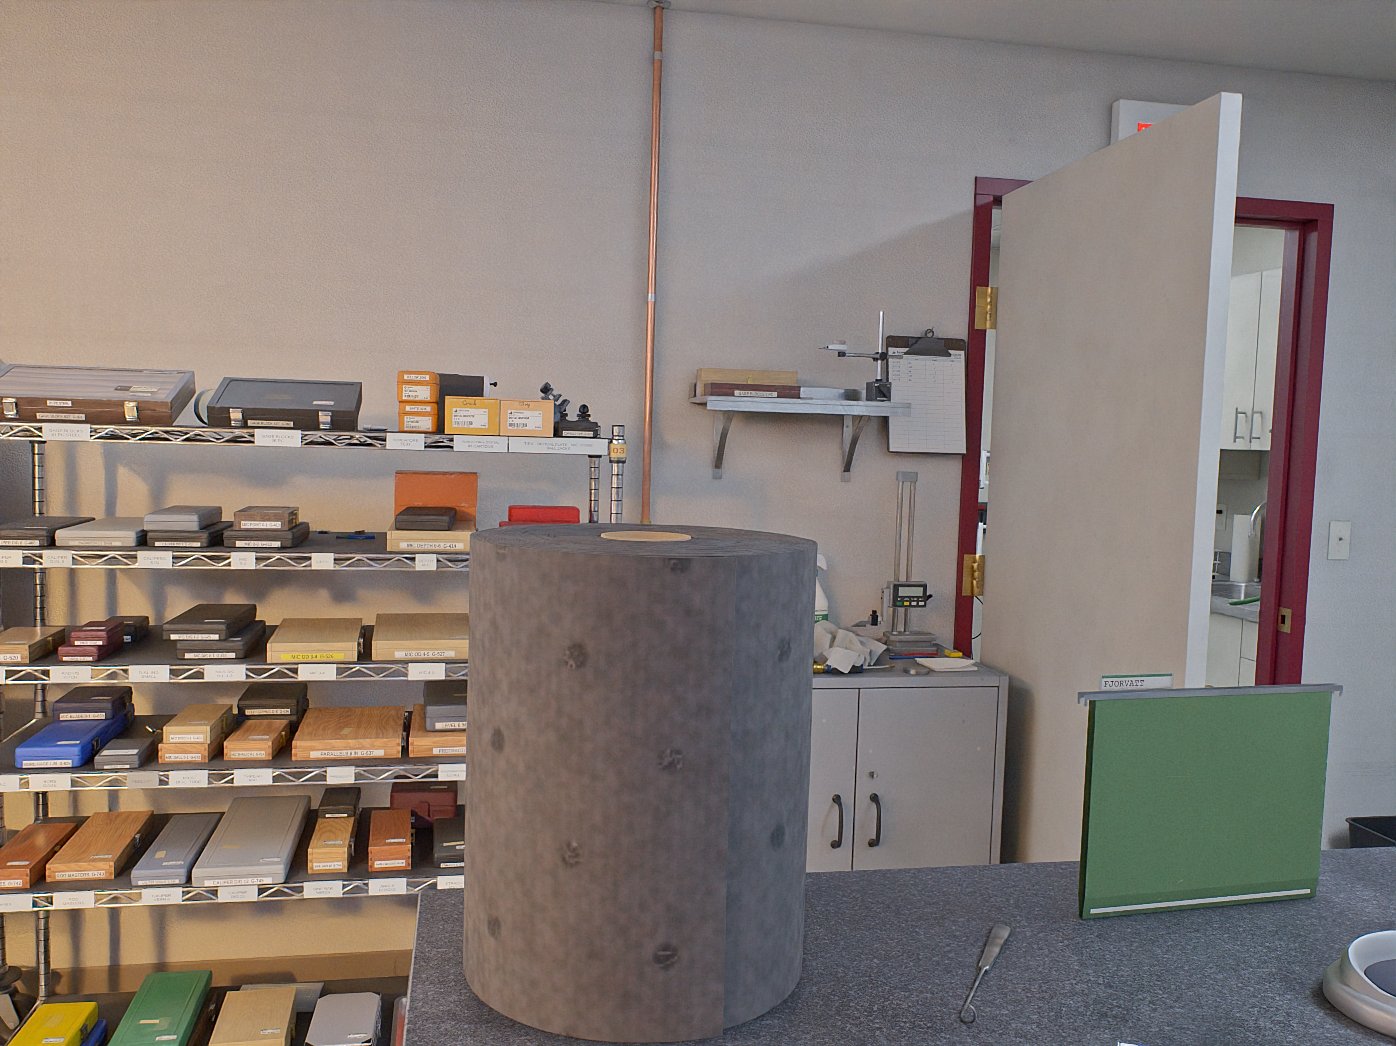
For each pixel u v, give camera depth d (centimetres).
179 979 253.6
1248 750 125.6
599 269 300.0
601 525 119.6
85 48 273.3
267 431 217.1
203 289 282.4
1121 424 252.4
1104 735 120.6
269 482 288.8
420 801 256.2
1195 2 282.9
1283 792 127.3
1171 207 234.6
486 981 100.2
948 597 325.4
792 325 310.8
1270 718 126.1
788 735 100.0
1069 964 111.4
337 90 284.6
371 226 288.6
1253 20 293.6
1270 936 119.3
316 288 287.3
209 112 279.5
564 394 300.8
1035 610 292.0
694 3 293.5
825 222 310.3
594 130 297.0
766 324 309.4
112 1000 259.0
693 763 93.6
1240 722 125.1
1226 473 492.9
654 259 298.0
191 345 282.8
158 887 220.7
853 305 313.5
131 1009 240.2
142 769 218.9
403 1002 259.1
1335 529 346.6
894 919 120.7
